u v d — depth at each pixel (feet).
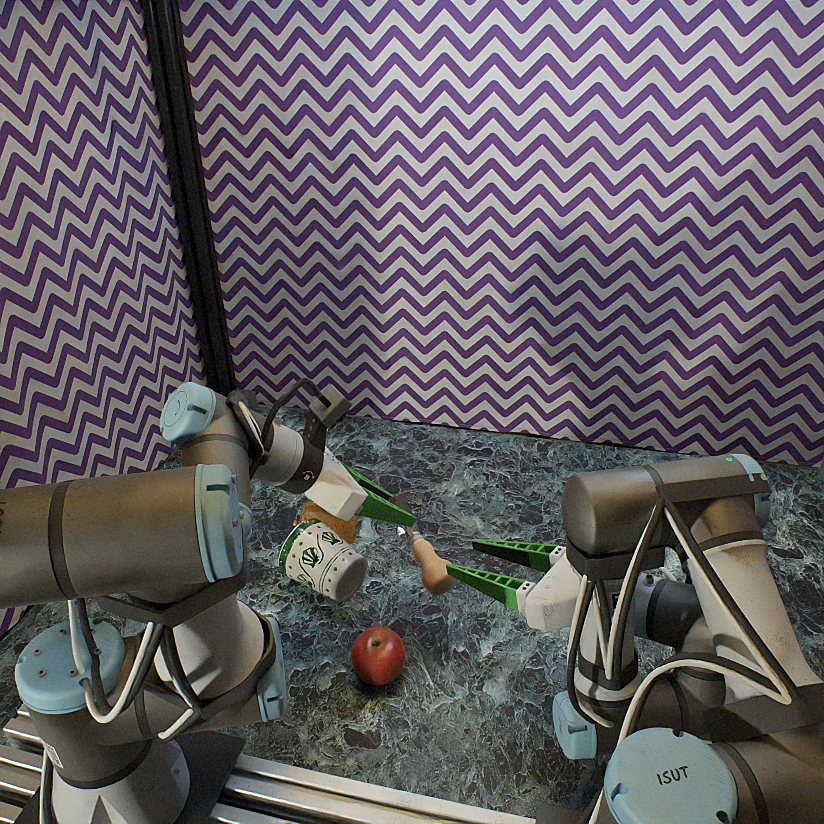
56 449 3.399
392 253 4.089
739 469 2.124
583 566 2.069
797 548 3.536
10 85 2.868
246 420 2.356
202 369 4.655
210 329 4.458
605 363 4.114
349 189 3.969
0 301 2.969
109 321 3.696
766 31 3.143
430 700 2.846
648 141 3.497
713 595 1.897
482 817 2.301
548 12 3.328
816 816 1.656
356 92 3.704
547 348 4.168
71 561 1.428
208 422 2.309
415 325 4.285
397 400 4.562
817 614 3.167
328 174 3.955
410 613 3.240
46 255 3.182
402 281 4.161
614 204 3.674
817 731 1.743
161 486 1.495
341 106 3.758
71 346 3.409
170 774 2.273
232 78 3.821
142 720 2.001
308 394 4.716
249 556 3.579
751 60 3.213
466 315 4.173
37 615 3.257
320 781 2.419
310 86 3.744
